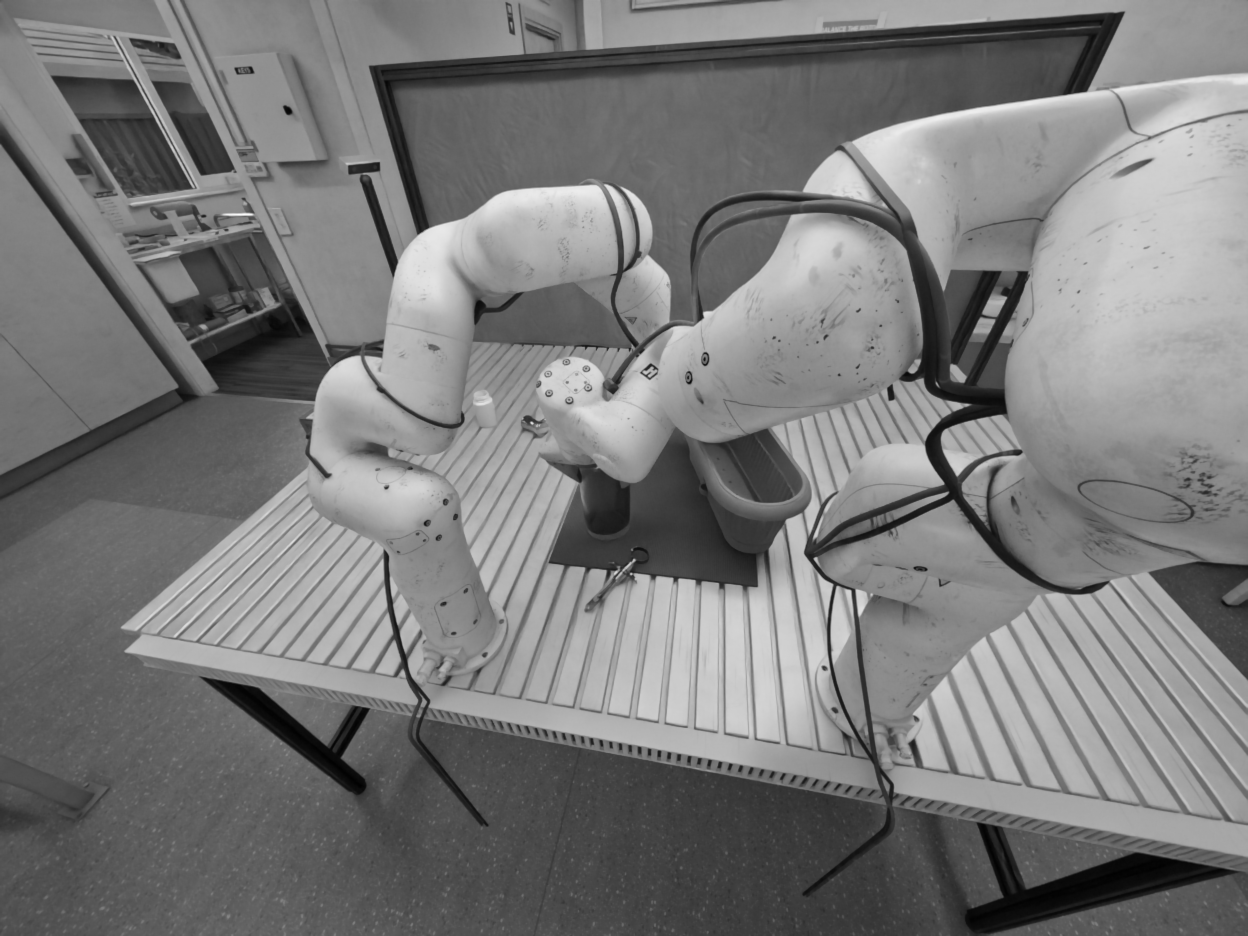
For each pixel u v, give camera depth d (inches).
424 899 42.02
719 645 25.79
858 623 19.13
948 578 12.36
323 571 30.60
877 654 18.59
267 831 46.56
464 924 40.61
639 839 44.93
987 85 37.91
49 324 95.09
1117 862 26.92
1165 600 26.49
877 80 38.88
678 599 27.79
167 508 87.81
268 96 72.61
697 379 10.65
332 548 32.25
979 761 20.38
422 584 20.31
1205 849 17.85
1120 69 54.77
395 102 46.01
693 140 43.82
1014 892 34.81
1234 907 39.67
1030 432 6.59
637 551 30.76
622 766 50.04
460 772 50.16
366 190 42.57
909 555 12.13
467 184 49.85
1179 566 68.37
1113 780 19.63
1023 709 22.37
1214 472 4.99
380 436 18.19
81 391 100.98
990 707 22.62
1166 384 5.14
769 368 8.58
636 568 29.61
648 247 19.09
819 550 15.87
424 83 44.72
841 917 40.08
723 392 10.09
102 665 62.00
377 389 17.26
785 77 39.65
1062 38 35.61
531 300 57.00
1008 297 40.56
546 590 28.68
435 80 44.46
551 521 33.60
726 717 22.26
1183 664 23.49
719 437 12.11
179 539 80.90
